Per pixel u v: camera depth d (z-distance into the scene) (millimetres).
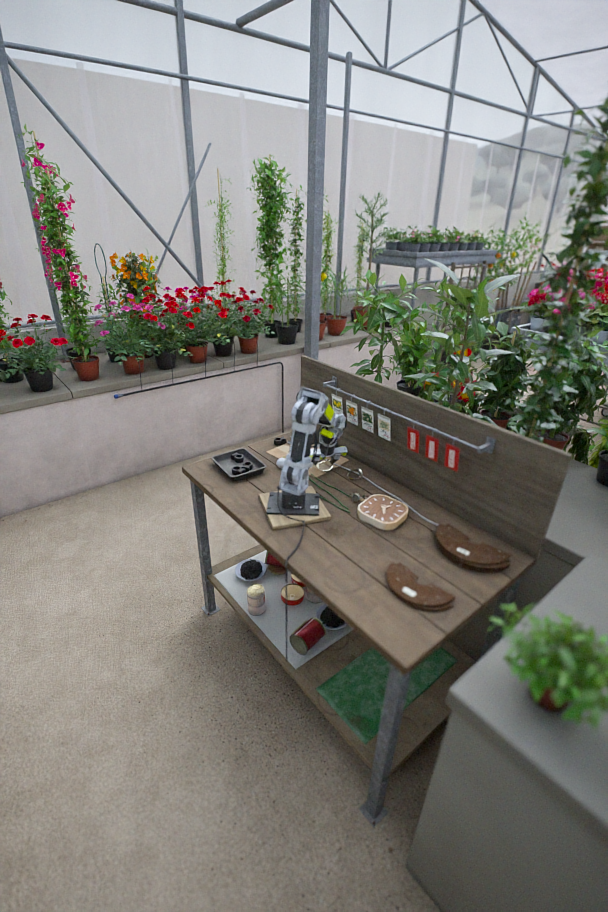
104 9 2846
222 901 1251
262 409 3820
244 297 3367
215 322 3364
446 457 1477
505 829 932
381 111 4460
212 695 1810
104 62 2922
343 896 1267
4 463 2709
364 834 1403
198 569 2453
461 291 1504
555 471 1257
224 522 2830
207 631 2090
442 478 1581
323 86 2937
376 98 4368
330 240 4264
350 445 1921
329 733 1686
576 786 765
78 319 2811
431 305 2175
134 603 2228
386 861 1342
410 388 2410
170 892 1265
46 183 2469
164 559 2516
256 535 1464
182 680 1865
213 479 1755
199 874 1304
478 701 904
